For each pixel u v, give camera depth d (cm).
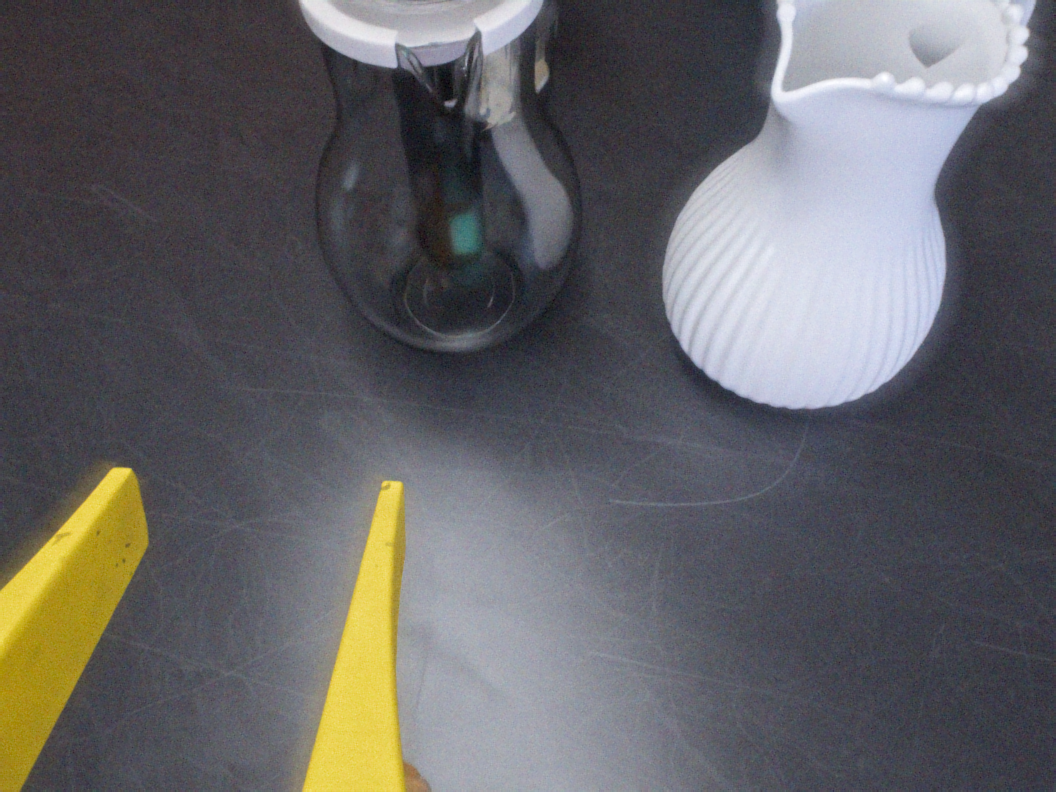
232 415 54.3
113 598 15.1
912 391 54.7
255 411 54.4
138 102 68.1
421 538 50.2
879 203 41.0
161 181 64.0
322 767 10.4
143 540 16.3
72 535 14.0
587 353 56.3
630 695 45.8
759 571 49.0
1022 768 43.9
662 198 62.8
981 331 56.9
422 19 37.2
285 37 71.8
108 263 60.3
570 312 57.9
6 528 50.7
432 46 36.6
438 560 49.5
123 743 44.8
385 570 13.6
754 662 46.5
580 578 48.9
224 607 48.3
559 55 70.5
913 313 46.4
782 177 42.4
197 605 48.3
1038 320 57.3
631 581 48.8
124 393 55.1
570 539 50.1
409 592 48.6
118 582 15.3
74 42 71.7
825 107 35.9
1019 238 60.7
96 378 55.7
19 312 58.3
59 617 13.3
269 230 61.6
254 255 60.5
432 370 55.8
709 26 72.1
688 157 64.8
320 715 45.4
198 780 43.9
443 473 52.2
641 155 64.9
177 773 44.1
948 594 48.3
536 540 50.0
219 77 69.5
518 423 53.8
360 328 57.4
